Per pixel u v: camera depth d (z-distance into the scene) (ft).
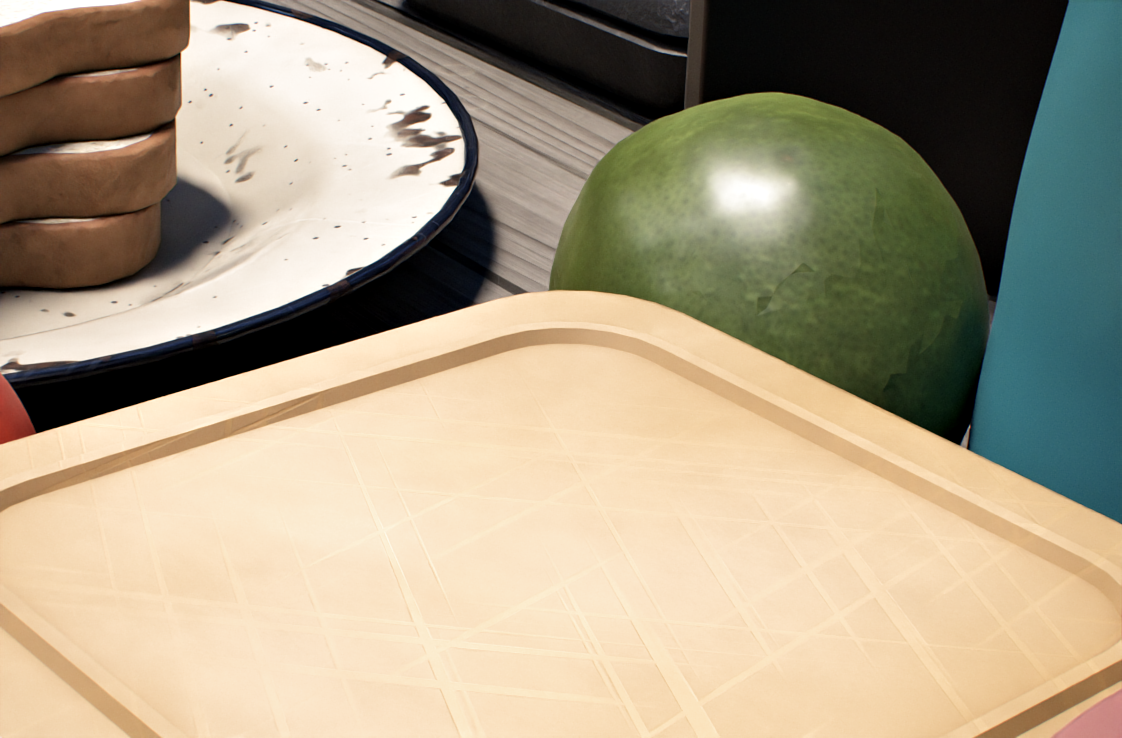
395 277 1.642
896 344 1.195
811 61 1.529
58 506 0.963
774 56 1.517
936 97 1.578
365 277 1.467
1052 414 1.142
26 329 1.522
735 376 1.089
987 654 0.893
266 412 1.039
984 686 0.873
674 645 0.891
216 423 1.024
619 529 0.969
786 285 1.189
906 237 1.213
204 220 1.701
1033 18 1.585
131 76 1.576
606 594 0.922
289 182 1.708
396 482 0.996
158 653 0.868
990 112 1.600
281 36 1.922
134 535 0.945
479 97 1.991
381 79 1.830
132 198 1.580
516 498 0.989
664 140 1.254
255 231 1.648
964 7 1.560
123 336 1.399
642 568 0.941
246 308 1.435
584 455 1.026
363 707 0.843
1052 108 1.129
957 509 0.993
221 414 1.031
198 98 1.866
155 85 1.591
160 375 1.528
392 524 0.964
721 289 1.195
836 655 0.889
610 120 2.007
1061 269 1.126
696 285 1.199
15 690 0.840
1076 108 1.103
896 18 1.542
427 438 1.034
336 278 1.474
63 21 1.550
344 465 1.008
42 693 0.840
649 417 1.062
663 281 1.208
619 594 0.922
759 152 1.223
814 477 1.017
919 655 0.891
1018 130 1.615
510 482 1.001
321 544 0.947
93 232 1.566
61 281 1.572
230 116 1.835
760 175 1.214
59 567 0.920
